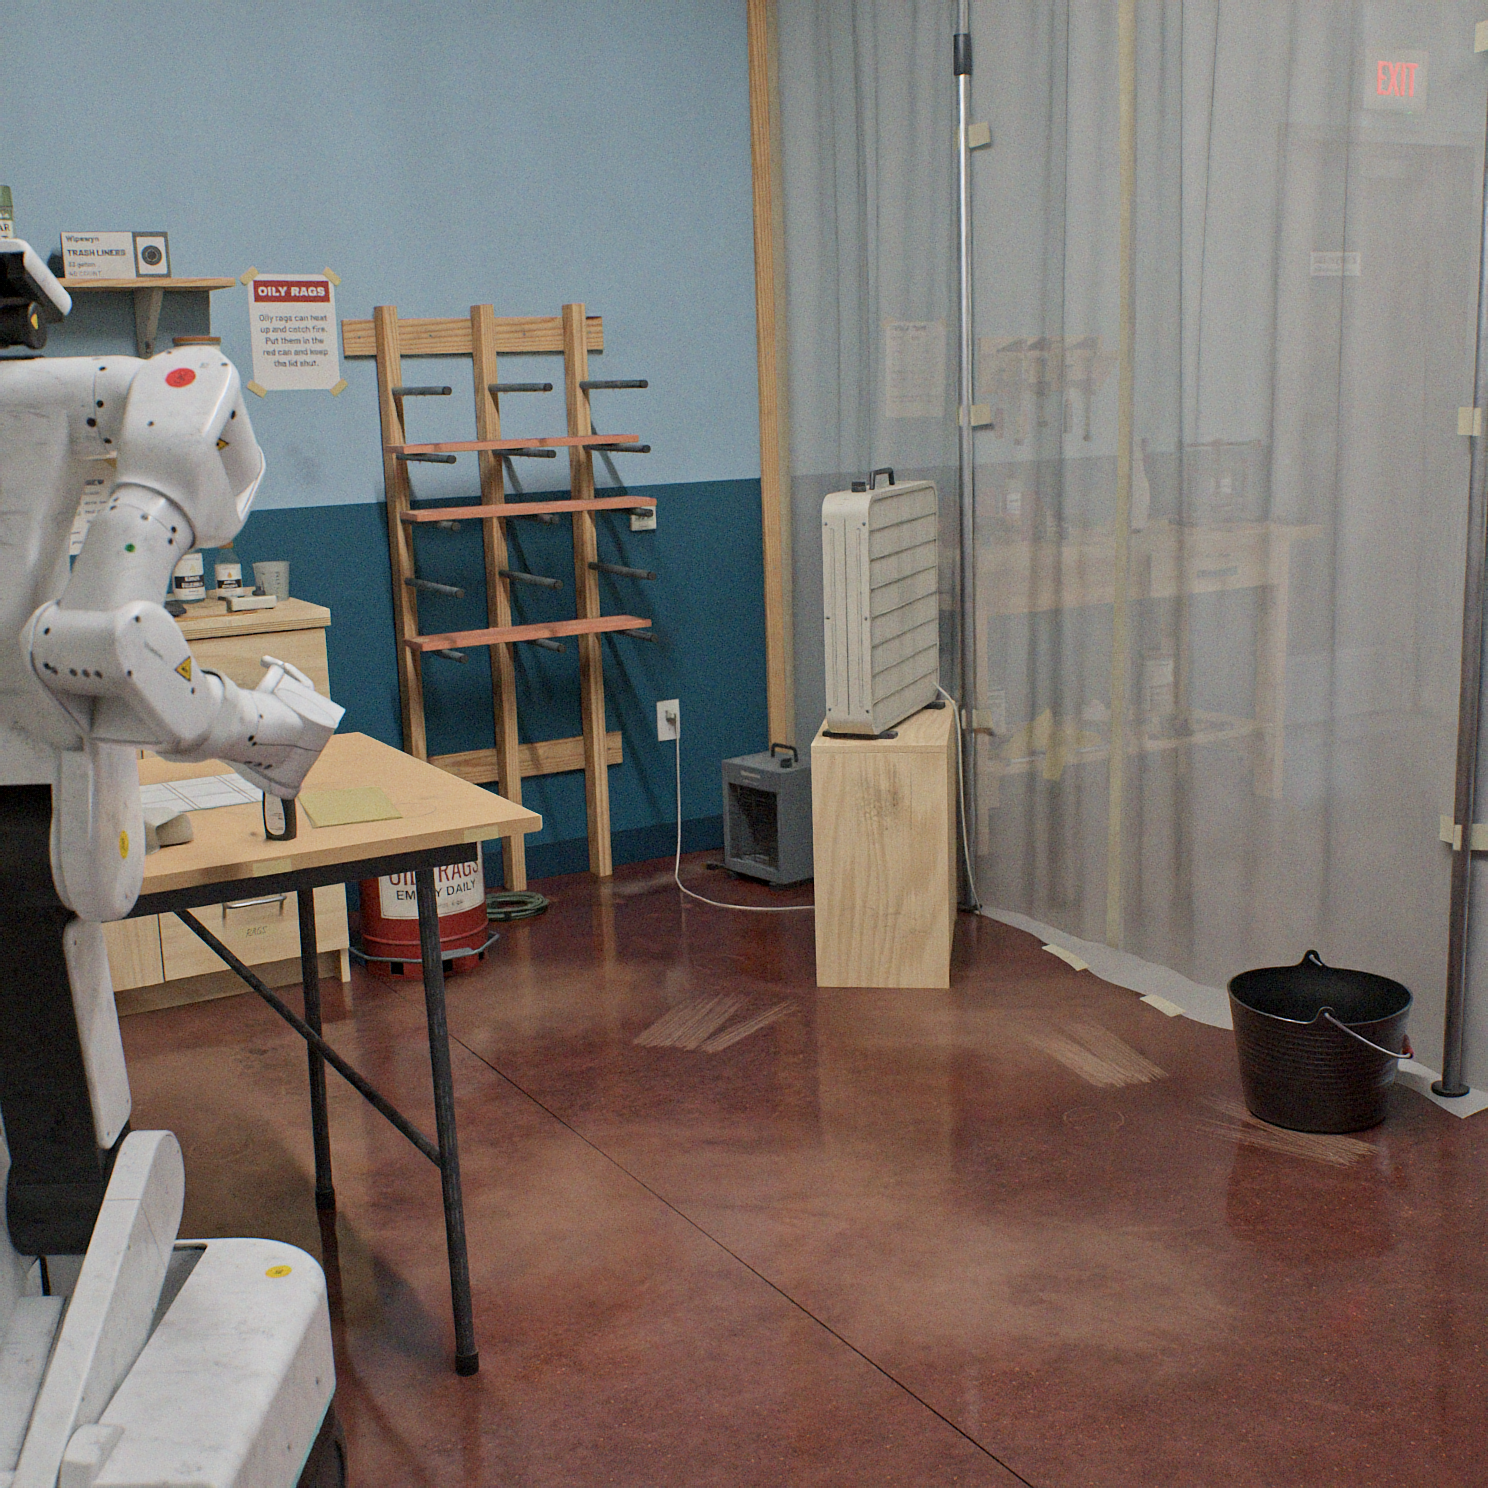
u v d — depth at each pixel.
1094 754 5.531
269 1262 2.192
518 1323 2.802
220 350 4.451
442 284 4.852
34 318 1.906
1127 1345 2.687
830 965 4.262
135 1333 1.994
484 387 4.863
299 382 4.704
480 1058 3.902
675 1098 3.648
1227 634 6.456
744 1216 3.132
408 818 2.541
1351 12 6.289
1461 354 6.832
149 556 1.766
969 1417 2.516
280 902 4.285
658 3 5.030
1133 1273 2.898
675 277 5.184
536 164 4.929
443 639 4.706
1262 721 5.939
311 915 3.087
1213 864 5.201
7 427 1.875
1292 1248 2.963
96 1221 2.045
